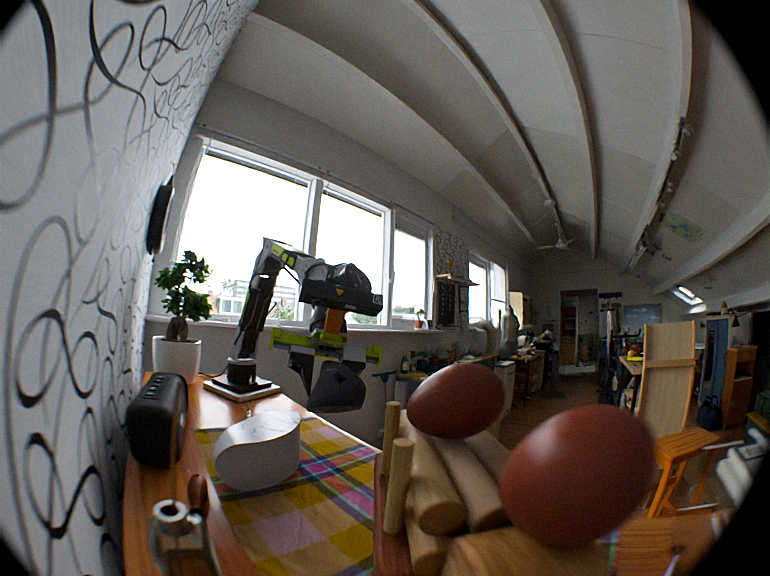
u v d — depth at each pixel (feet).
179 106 1.610
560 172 7.852
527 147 7.492
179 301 2.039
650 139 2.871
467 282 9.141
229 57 3.595
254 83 4.313
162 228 2.255
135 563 0.250
